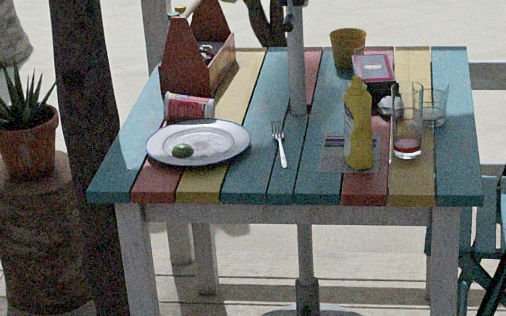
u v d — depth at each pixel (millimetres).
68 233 2995
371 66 2490
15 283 3067
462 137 2279
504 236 2455
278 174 2182
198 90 2558
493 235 2462
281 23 4759
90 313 3066
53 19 2428
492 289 2438
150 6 2890
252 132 2367
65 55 2449
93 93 2505
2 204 2936
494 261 3171
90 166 2586
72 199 2975
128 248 2274
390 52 2737
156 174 2217
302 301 2677
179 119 2422
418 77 2582
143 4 2890
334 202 2105
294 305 2935
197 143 2327
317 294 2679
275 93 2550
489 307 2439
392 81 2417
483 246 2423
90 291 3121
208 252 3045
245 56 2776
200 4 2706
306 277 2653
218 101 2529
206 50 2592
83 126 2532
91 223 2663
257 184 2150
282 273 3190
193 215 2232
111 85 2560
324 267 3204
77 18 2411
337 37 2693
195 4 2587
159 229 3477
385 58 2534
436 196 2095
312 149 2274
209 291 3108
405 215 2162
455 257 2173
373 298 3045
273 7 4597
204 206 2218
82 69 2468
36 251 2975
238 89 2585
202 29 2737
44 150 2926
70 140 2564
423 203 2077
